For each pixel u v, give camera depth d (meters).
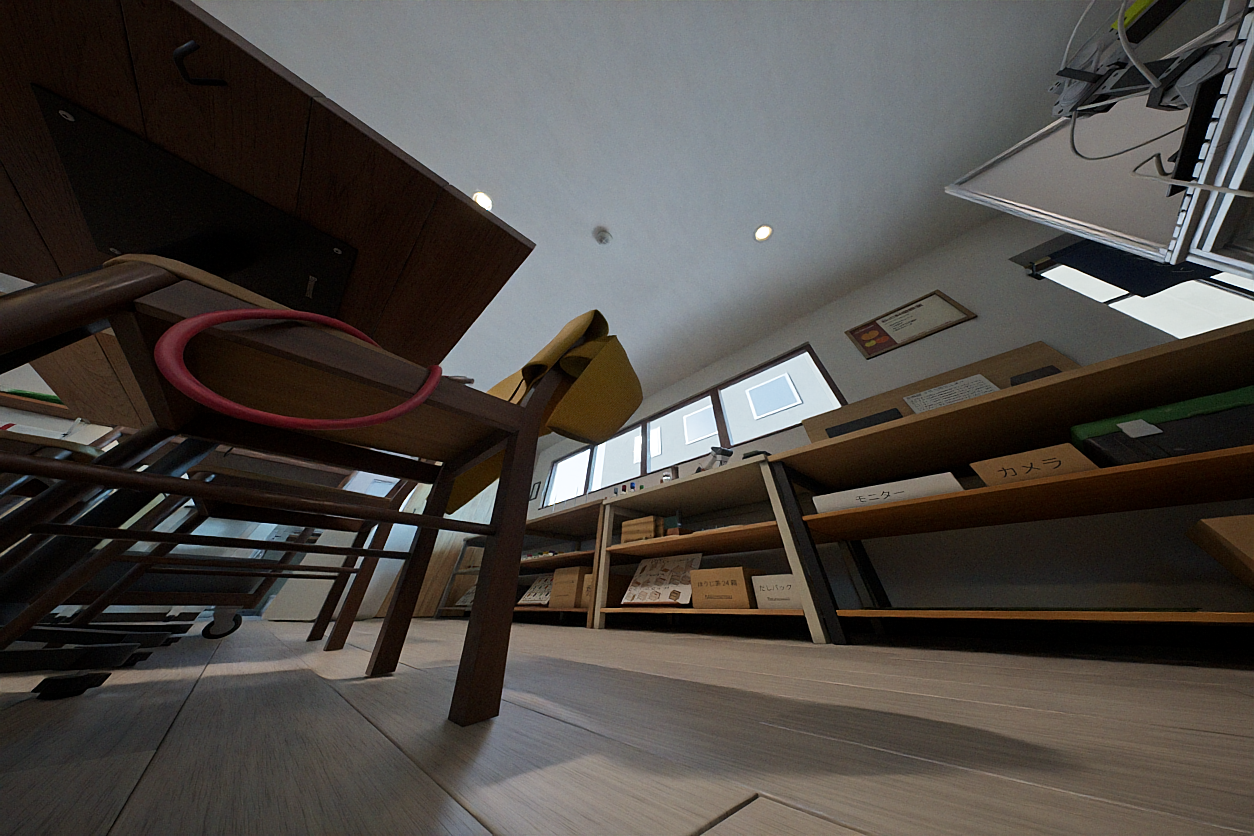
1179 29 1.259
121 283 0.266
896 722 0.283
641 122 1.506
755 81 1.387
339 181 0.419
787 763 0.209
